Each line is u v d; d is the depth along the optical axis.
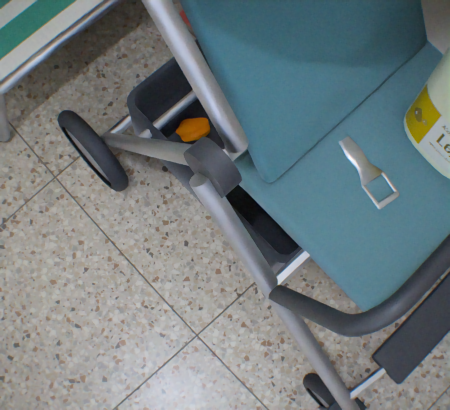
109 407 1.105
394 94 0.800
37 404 1.102
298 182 0.765
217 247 1.190
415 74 0.809
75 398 1.108
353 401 0.922
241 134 0.641
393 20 0.738
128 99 0.987
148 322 1.149
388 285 0.733
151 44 1.302
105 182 1.184
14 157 1.230
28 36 1.057
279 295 0.719
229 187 0.636
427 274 0.564
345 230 0.750
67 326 1.143
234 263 1.182
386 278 0.735
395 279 0.735
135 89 0.989
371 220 0.754
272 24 0.624
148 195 1.214
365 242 0.746
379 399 1.117
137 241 1.190
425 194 0.764
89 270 1.173
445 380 1.127
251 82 0.646
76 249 1.183
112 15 1.321
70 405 1.104
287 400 1.116
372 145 0.780
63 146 1.238
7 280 1.163
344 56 0.714
